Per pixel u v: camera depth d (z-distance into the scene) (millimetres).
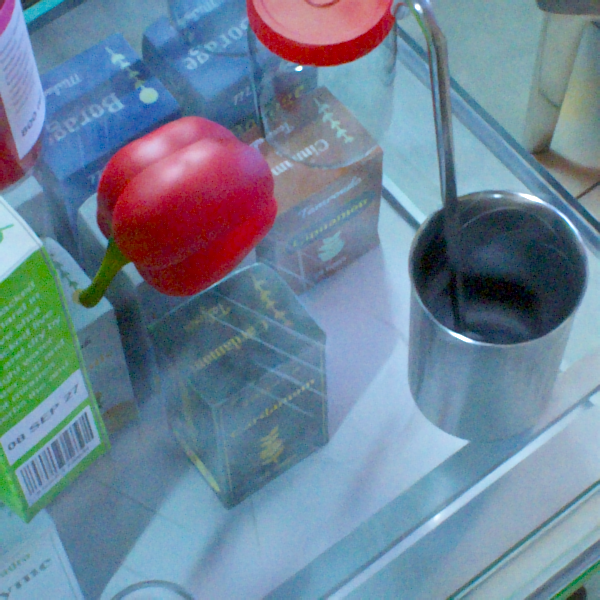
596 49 2260
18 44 825
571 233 762
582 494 822
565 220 763
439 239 787
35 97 868
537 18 2285
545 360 766
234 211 829
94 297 849
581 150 2188
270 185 849
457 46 2267
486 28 2279
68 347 732
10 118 849
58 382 745
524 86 2235
